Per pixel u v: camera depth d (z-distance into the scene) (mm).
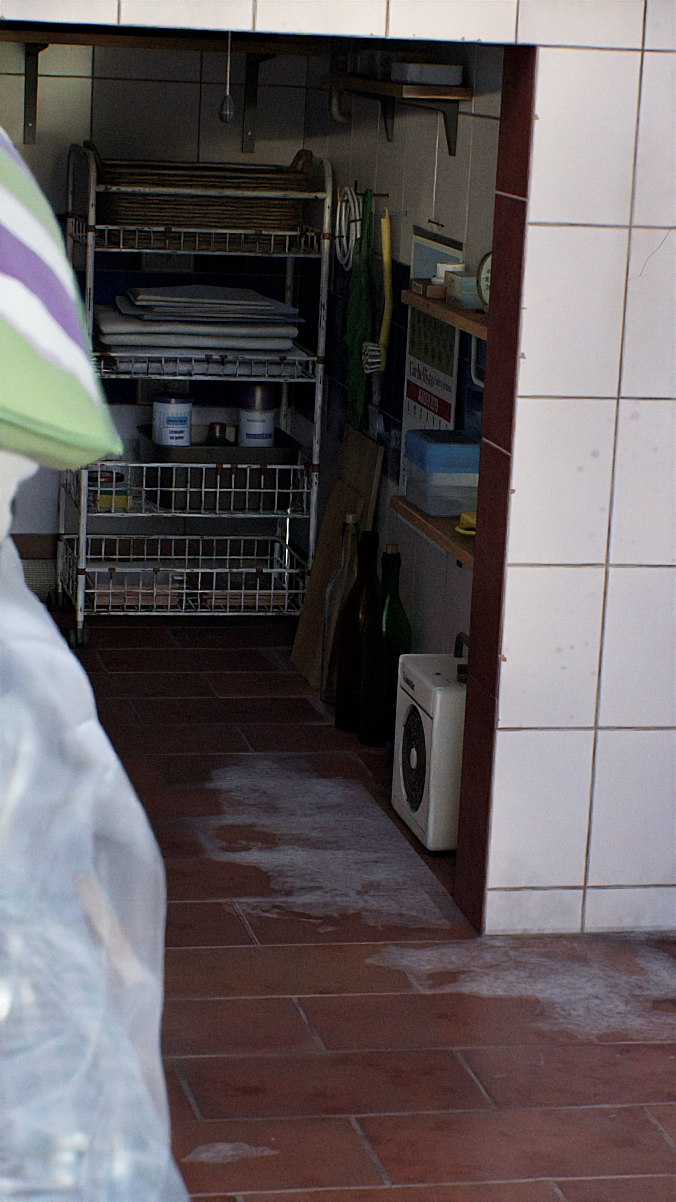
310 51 4898
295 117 5149
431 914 3478
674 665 3378
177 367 4740
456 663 3811
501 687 3336
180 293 4852
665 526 3336
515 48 3261
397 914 3471
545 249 3232
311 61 5105
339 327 4865
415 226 4290
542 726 3358
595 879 3415
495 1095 2898
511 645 3327
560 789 3380
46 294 1314
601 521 3319
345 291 4819
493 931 3402
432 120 4222
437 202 4192
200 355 4742
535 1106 2874
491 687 3355
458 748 3673
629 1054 3033
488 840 3377
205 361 4806
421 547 4285
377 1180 2671
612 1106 2887
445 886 3593
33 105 5031
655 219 3252
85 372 1295
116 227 4665
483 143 3936
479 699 3411
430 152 4233
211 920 3414
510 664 3332
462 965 3293
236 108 5122
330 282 4938
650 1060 3019
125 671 4679
